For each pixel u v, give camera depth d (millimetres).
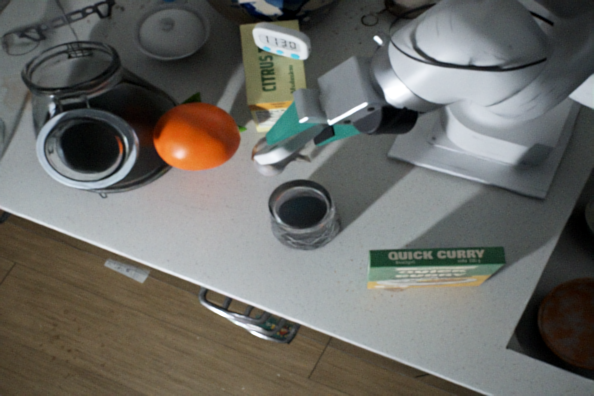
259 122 968
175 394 1730
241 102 1019
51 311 1811
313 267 936
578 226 1139
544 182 948
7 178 998
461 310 909
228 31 1058
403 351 896
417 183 967
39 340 1788
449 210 953
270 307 922
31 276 1843
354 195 966
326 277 931
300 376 1730
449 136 964
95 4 1037
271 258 943
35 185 992
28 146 1012
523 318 1096
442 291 918
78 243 1489
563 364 1071
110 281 1829
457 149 964
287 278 933
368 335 904
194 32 999
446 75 540
